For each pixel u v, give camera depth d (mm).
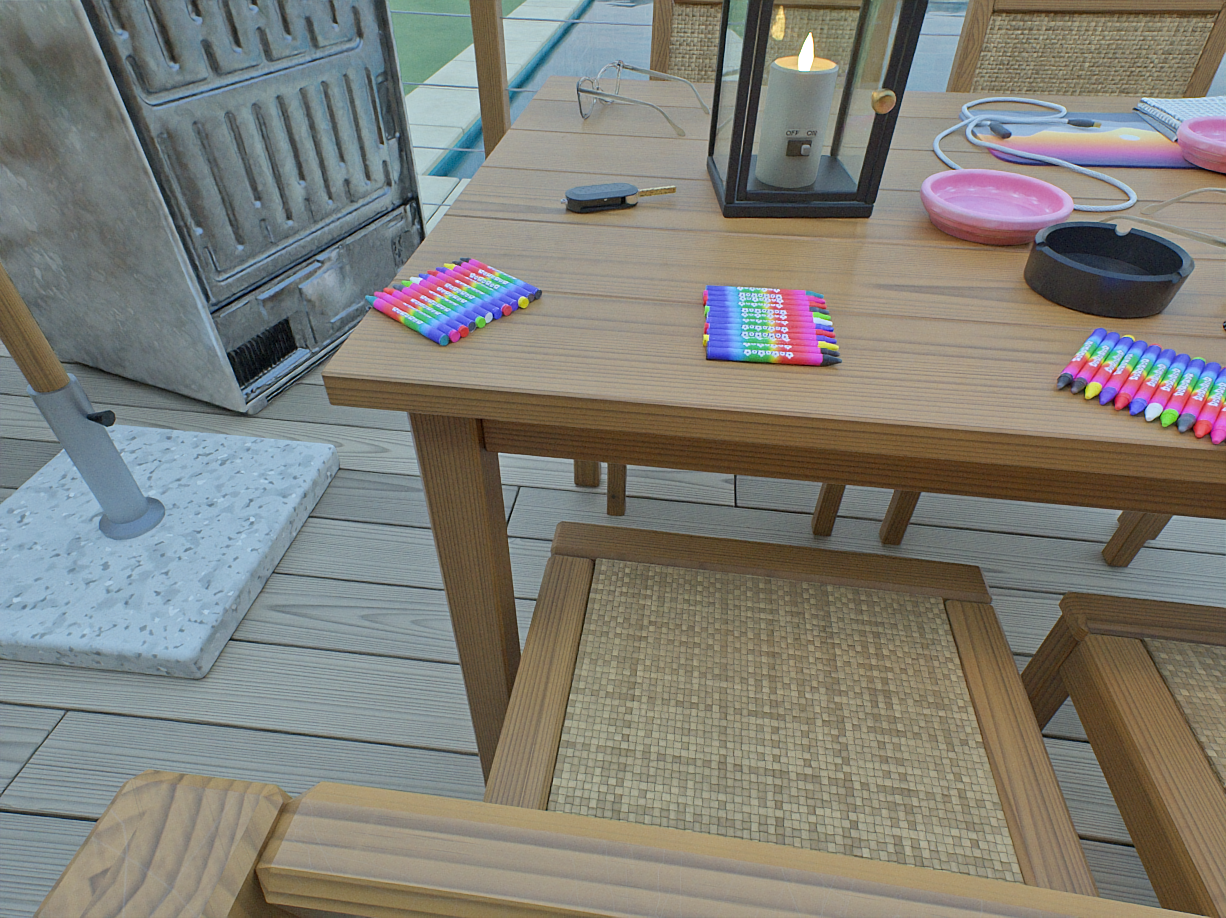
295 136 1545
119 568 1223
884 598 715
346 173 1707
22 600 1171
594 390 458
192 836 137
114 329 1593
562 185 733
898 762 588
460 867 134
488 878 132
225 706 1104
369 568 1314
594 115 921
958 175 693
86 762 1038
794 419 447
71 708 1104
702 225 662
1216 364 478
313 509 1427
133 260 1421
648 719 611
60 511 1322
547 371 474
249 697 1116
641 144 837
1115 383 459
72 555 1243
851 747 597
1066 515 1454
